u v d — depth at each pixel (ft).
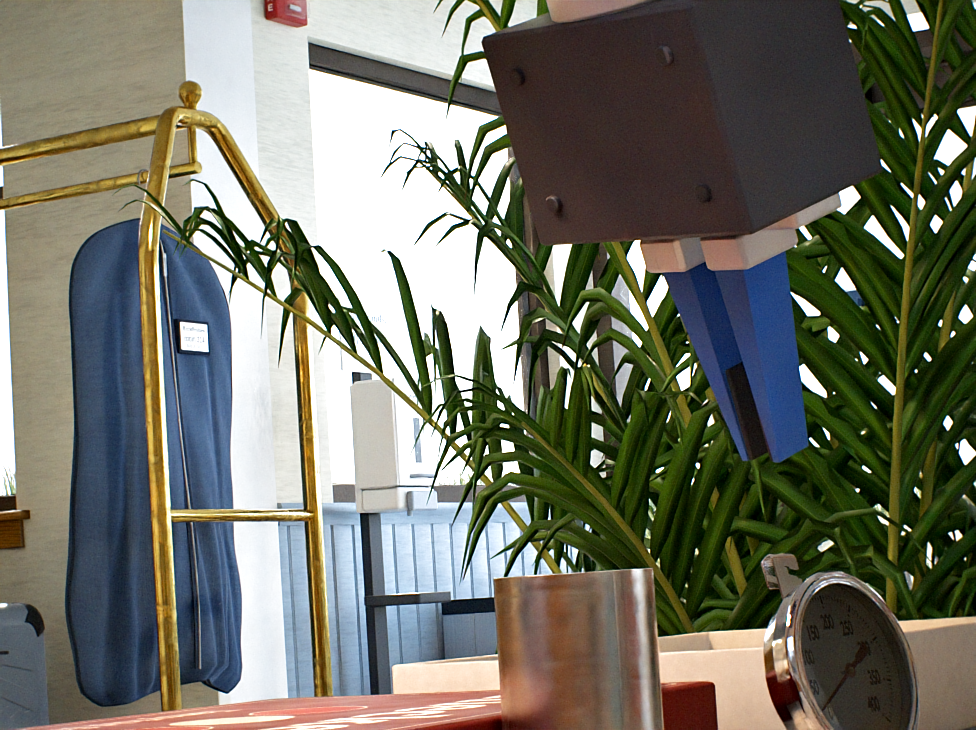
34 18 17.487
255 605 16.741
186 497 14.996
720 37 2.306
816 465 5.248
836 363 5.162
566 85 2.462
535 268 6.437
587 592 2.224
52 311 17.259
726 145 2.316
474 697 2.761
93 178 17.097
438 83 19.668
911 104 4.696
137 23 16.935
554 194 2.545
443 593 17.253
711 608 5.545
